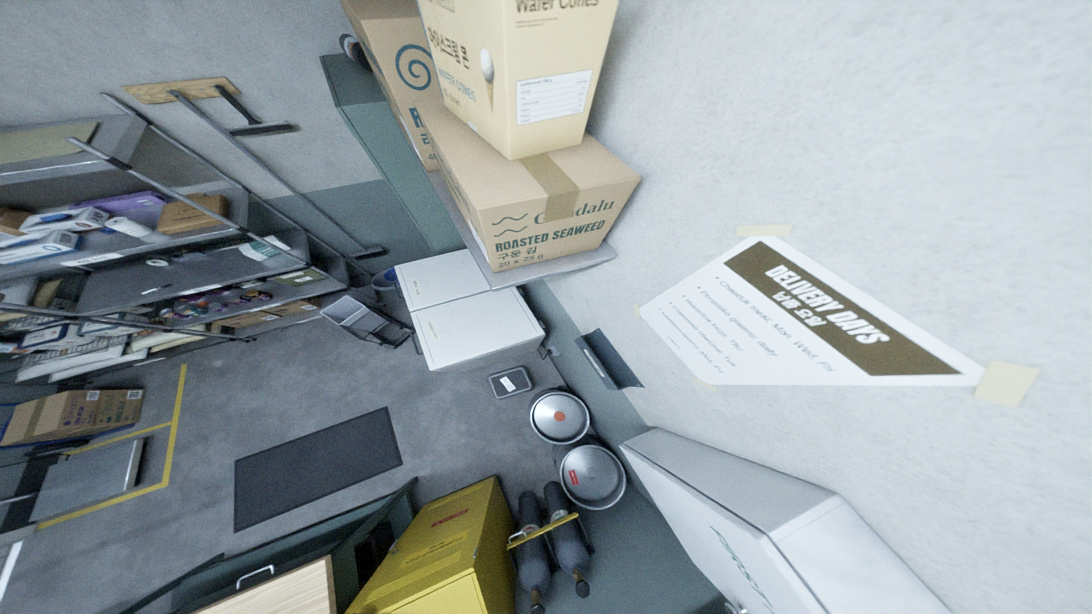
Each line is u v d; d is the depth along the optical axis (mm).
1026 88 128
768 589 331
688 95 266
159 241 1059
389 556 1070
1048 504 182
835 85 179
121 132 839
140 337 1600
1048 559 194
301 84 997
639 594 851
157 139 1010
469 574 817
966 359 184
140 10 737
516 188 316
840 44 170
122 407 1755
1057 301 146
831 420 290
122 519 1520
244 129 1028
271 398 1891
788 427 346
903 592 278
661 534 1066
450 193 604
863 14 158
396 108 555
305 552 1321
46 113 858
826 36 173
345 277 1846
